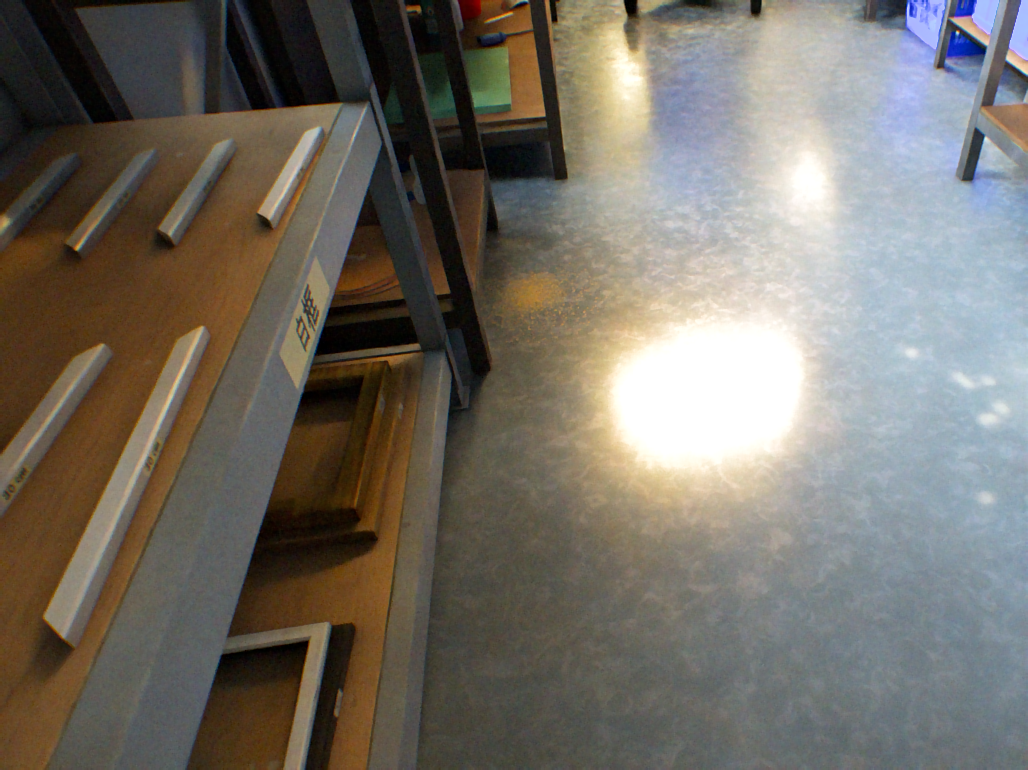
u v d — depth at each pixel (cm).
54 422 52.7
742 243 178.9
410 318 134.4
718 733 94.2
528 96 205.9
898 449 129.4
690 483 124.4
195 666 43.8
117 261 69.9
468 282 131.5
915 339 151.5
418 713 87.0
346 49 93.7
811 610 106.8
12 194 80.1
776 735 93.9
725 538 116.2
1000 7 172.8
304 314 67.2
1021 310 158.4
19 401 55.6
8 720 37.8
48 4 92.7
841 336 152.4
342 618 90.5
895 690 98.0
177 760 41.0
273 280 67.0
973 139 193.1
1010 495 121.7
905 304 160.3
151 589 43.4
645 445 130.9
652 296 163.4
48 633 41.4
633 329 154.9
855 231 182.5
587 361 147.6
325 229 75.5
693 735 94.1
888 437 131.5
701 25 302.7
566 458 128.8
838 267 170.9
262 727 80.8
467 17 258.4
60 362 58.9
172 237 71.3
